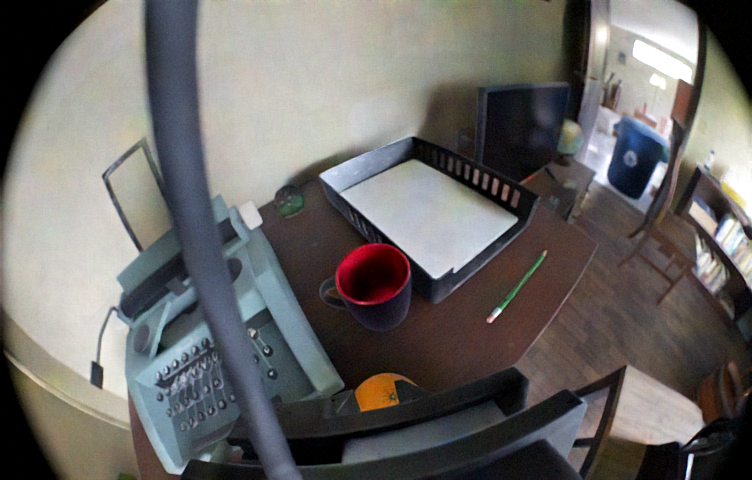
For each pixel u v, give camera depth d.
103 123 0.181
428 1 0.417
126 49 0.128
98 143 0.193
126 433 0.373
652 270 1.065
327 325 0.321
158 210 0.381
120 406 0.426
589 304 1.050
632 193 1.515
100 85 0.127
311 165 0.586
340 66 0.455
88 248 0.263
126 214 0.321
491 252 0.362
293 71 0.404
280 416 0.056
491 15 0.525
